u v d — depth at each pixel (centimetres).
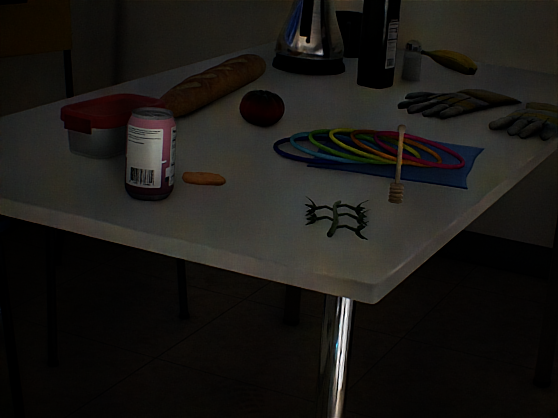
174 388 267.5
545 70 343.7
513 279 354.4
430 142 196.7
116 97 187.3
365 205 165.7
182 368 277.9
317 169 181.3
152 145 156.8
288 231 152.3
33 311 301.5
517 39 345.1
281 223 155.1
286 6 371.6
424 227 158.4
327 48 251.0
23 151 177.3
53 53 366.4
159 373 274.2
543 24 341.2
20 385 238.9
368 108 224.7
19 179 163.7
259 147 190.9
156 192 158.7
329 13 252.1
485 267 362.6
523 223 355.8
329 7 252.1
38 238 353.7
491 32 347.7
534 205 353.3
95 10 383.2
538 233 354.6
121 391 263.6
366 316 317.9
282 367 283.2
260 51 272.5
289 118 211.7
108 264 338.4
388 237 153.3
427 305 329.0
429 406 269.6
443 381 282.9
